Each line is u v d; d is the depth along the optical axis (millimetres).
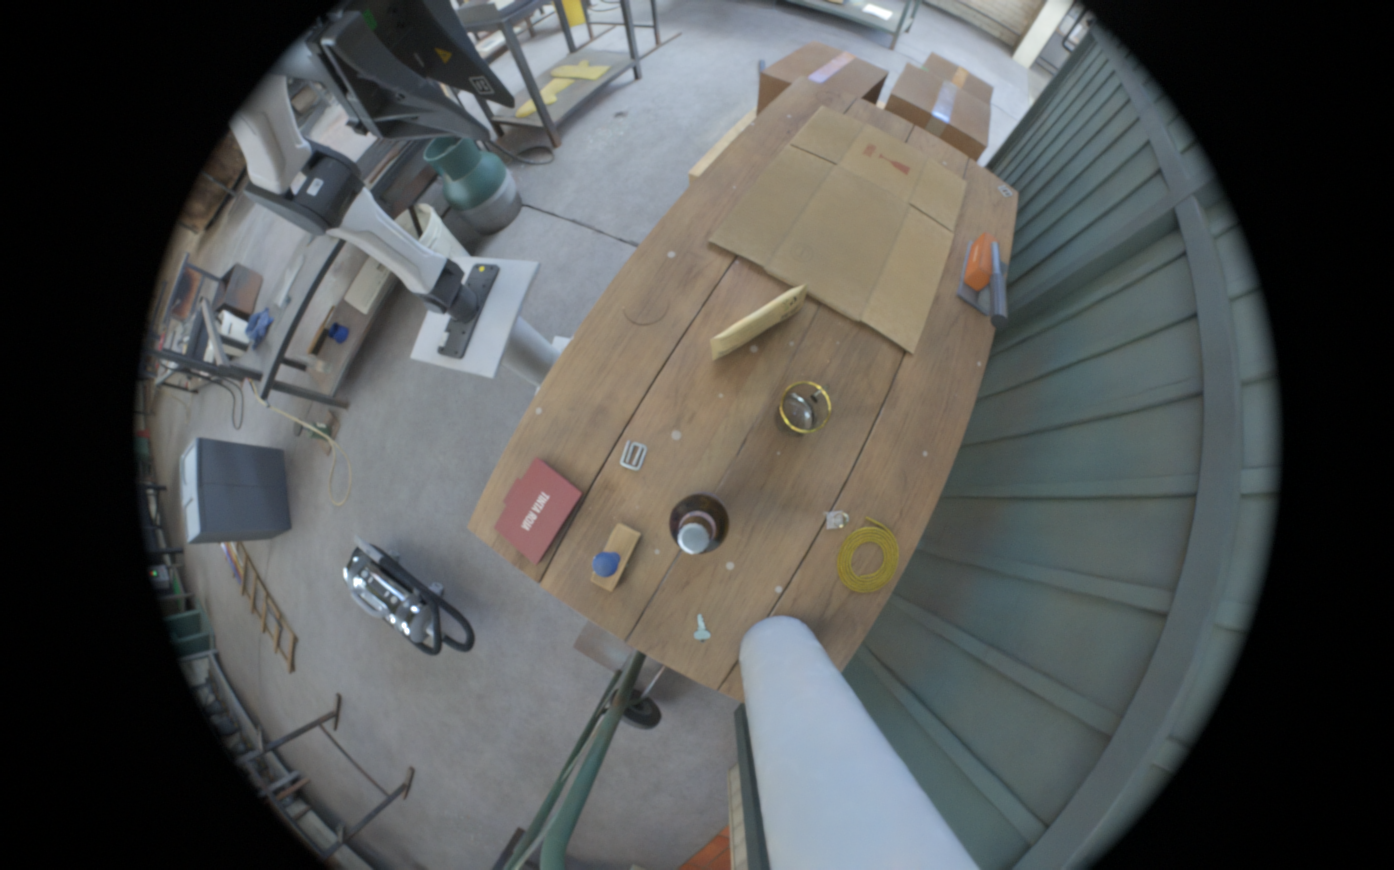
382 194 1023
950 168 570
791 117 585
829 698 252
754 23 1703
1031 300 705
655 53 1640
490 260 616
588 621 1229
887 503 489
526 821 1087
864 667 752
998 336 903
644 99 1558
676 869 1051
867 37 1694
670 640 470
